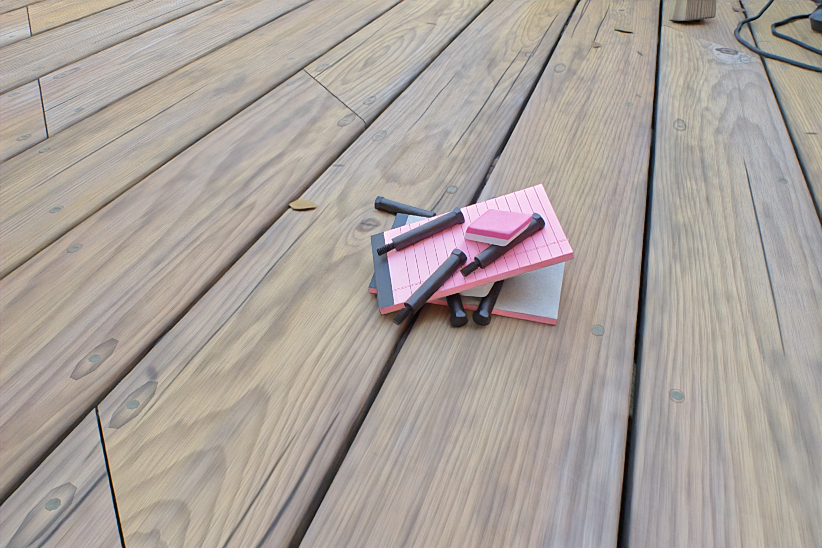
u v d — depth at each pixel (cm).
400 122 73.0
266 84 81.8
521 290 46.2
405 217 51.4
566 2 120.9
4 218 54.7
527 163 65.2
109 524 31.7
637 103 79.4
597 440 36.8
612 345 43.3
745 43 100.6
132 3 114.5
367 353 42.2
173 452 35.4
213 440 36.2
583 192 60.6
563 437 36.9
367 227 54.8
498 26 106.1
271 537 31.4
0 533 31.1
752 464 35.5
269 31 101.1
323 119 73.1
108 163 63.3
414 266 46.1
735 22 113.3
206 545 31.0
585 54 95.0
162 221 54.8
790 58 97.1
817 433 37.4
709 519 32.7
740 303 47.3
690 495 33.8
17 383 39.2
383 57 91.4
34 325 43.6
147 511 32.4
